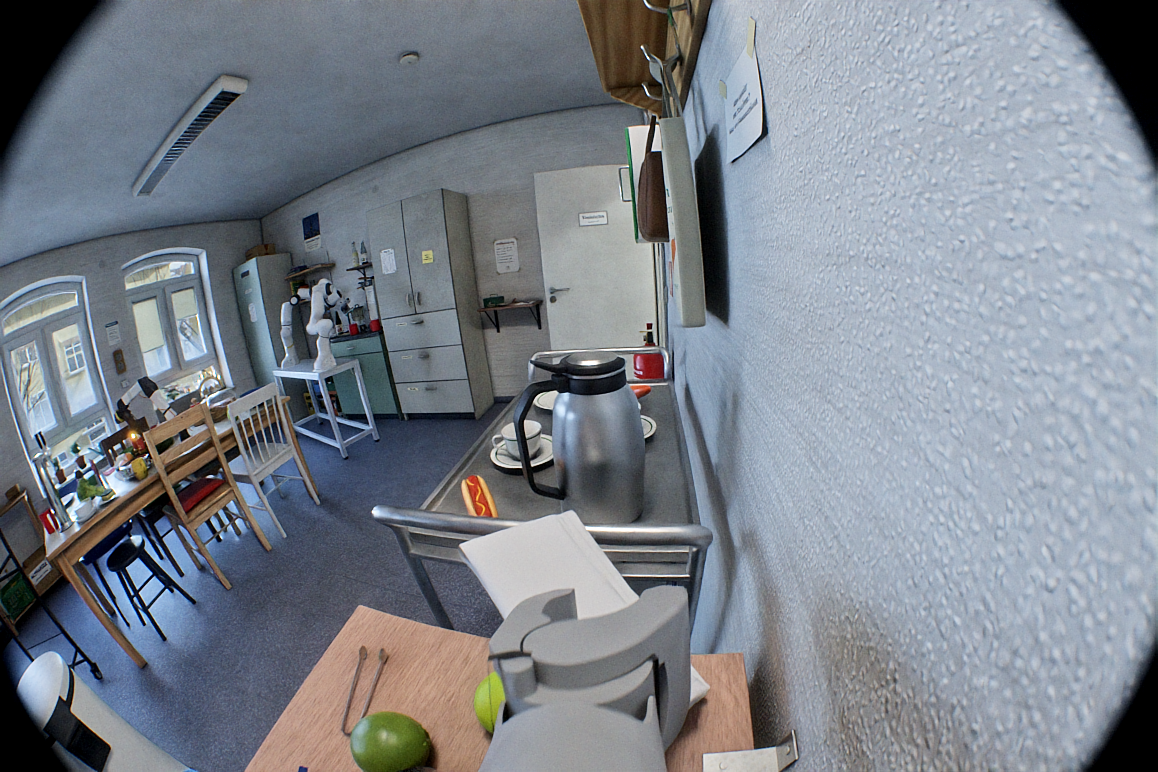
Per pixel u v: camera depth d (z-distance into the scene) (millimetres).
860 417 168
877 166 116
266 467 1698
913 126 81
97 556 714
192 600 1105
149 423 2047
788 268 259
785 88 181
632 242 2595
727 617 456
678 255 470
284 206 3147
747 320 400
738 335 448
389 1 823
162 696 564
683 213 446
